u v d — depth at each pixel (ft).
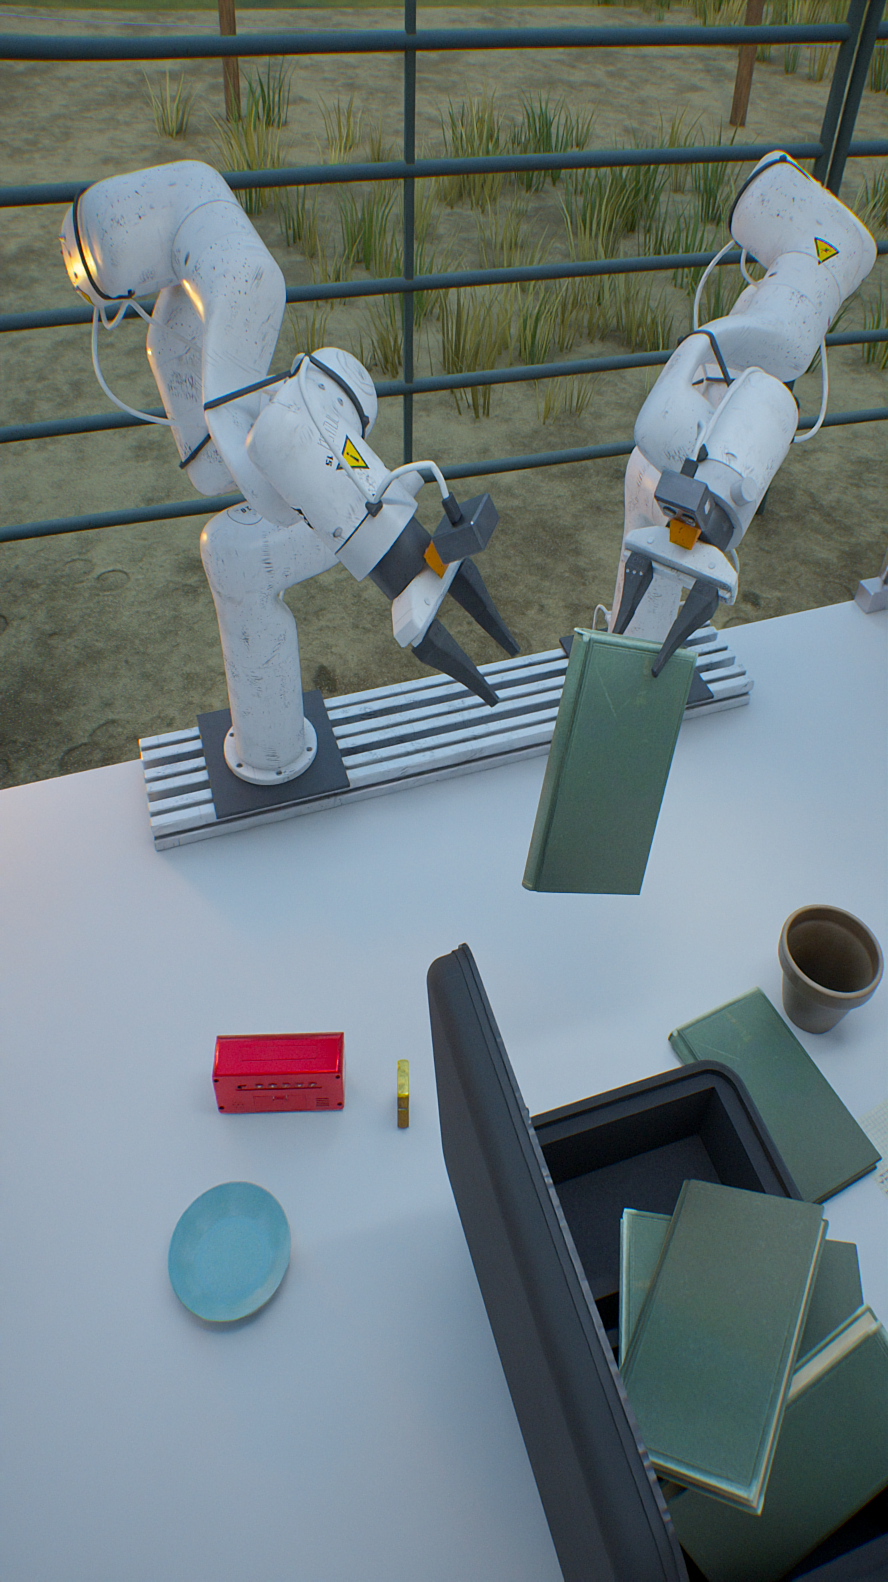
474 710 4.706
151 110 21.167
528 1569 2.677
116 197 2.919
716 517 2.927
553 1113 3.150
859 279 3.800
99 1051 3.617
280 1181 3.341
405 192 8.368
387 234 16.908
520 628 10.043
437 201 17.023
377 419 12.693
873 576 10.951
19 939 3.912
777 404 2.998
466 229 17.245
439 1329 3.066
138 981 3.815
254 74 23.459
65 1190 3.282
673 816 4.513
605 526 11.340
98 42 7.075
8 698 9.000
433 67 24.649
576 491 11.802
